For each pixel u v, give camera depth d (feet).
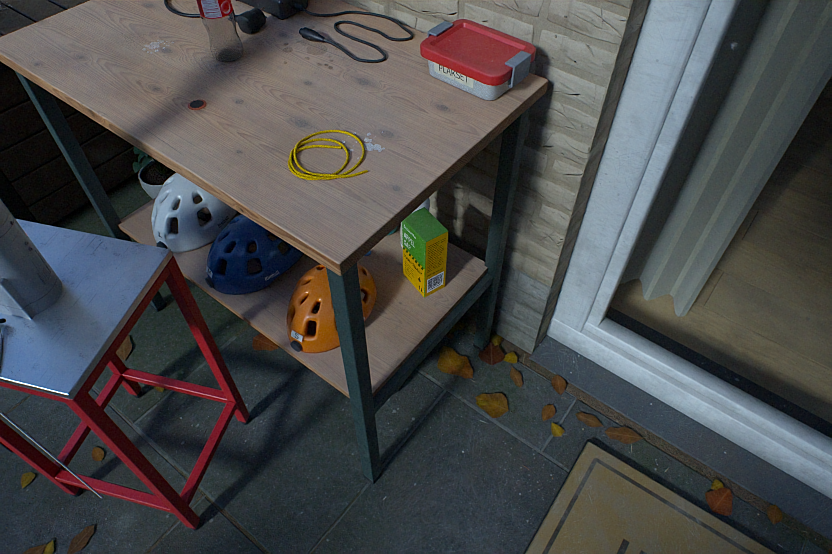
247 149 3.021
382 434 5.017
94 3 4.073
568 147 3.755
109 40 3.744
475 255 5.103
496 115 3.205
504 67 3.148
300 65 3.543
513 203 4.391
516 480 4.755
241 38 3.754
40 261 3.042
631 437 4.979
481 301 5.023
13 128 5.716
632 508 4.549
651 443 4.970
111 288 3.238
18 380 2.867
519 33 3.455
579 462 4.787
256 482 4.753
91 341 3.012
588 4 3.103
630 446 4.941
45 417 5.131
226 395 4.673
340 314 2.993
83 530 4.507
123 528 4.528
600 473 4.728
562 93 3.532
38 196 6.241
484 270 4.645
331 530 4.519
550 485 4.728
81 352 2.969
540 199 4.202
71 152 4.353
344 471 4.809
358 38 3.749
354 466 4.836
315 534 4.492
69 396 2.831
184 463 4.857
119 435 3.280
